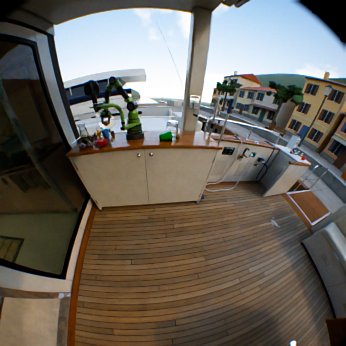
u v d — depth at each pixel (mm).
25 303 496
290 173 1200
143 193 1247
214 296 757
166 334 558
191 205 1496
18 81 404
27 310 459
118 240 1135
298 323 367
